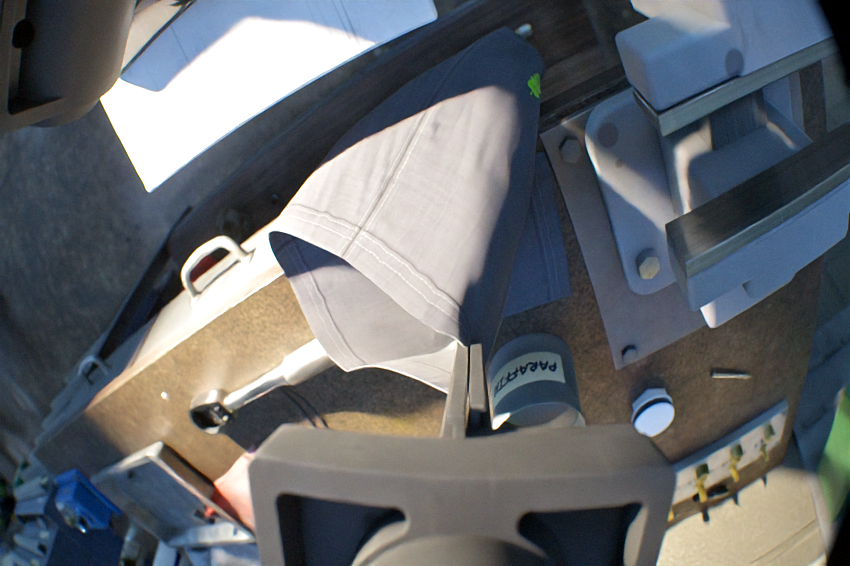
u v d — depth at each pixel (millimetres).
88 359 662
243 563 654
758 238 133
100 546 867
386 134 261
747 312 312
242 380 408
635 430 108
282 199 1135
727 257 140
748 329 322
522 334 346
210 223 1191
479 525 87
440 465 92
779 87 186
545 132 250
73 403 761
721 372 355
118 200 1355
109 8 101
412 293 203
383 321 335
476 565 78
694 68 104
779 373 352
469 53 264
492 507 86
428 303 197
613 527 96
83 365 673
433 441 103
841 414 306
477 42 271
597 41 838
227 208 1160
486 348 205
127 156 1256
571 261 305
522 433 114
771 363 344
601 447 94
